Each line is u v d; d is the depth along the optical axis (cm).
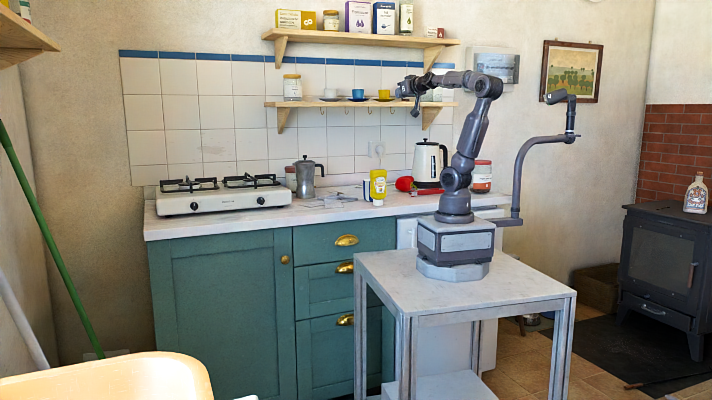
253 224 168.5
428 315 129.9
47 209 194.2
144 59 198.3
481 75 141.7
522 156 155.0
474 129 144.0
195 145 212.4
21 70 182.6
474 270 149.5
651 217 257.9
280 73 221.9
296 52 223.5
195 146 212.5
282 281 179.0
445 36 253.8
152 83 201.1
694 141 296.8
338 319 191.4
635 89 318.8
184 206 172.3
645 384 222.8
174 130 207.9
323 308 188.1
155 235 155.9
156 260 159.4
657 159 319.5
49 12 182.9
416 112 173.3
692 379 228.2
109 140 198.8
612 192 327.6
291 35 202.8
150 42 198.4
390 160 253.3
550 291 141.5
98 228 203.0
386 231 193.4
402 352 130.9
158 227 159.1
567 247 319.5
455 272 148.0
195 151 212.9
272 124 224.6
